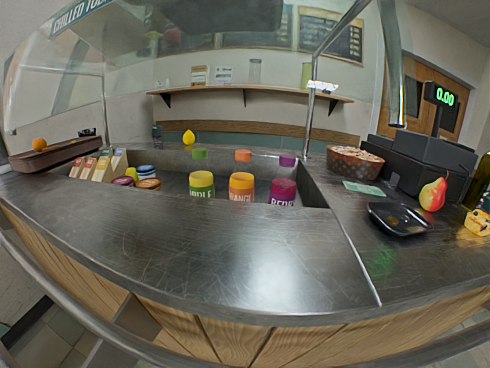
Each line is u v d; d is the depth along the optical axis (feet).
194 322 0.629
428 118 4.256
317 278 0.503
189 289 0.445
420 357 0.245
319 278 0.502
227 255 0.601
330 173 1.592
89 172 1.504
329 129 5.010
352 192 1.189
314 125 5.033
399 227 0.727
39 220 0.530
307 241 0.687
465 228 0.634
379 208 0.919
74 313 0.350
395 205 0.929
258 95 4.869
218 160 2.161
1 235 0.474
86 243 0.512
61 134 2.126
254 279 0.505
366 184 1.373
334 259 0.581
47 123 1.752
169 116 5.421
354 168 1.495
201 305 0.412
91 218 0.671
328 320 0.398
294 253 0.622
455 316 0.627
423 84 3.791
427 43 2.887
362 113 4.602
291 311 0.394
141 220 0.735
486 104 2.665
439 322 0.656
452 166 0.974
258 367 1.275
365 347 0.787
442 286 0.339
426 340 0.987
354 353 0.879
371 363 0.293
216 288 0.462
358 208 0.959
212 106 5.157
